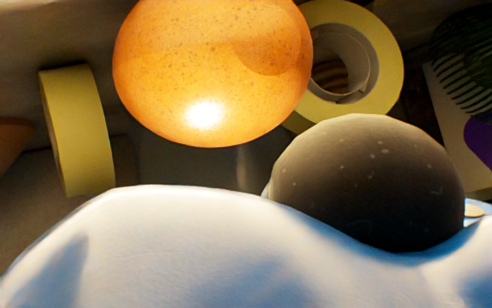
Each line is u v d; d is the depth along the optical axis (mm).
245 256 79
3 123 475
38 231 573
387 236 91
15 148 494
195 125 300
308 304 75
